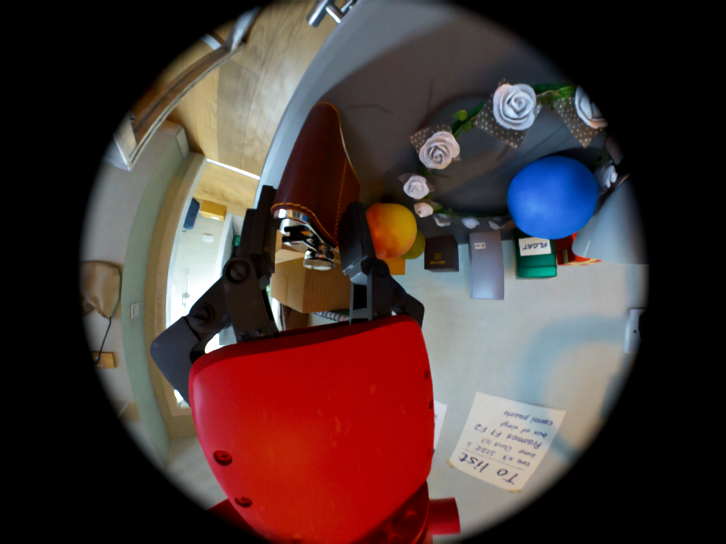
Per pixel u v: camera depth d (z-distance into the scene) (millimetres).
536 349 170
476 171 98
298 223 53
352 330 50
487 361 236
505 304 232
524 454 106
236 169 826
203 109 314
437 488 188
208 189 982
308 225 55
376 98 56
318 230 67
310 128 52
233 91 298
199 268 1286
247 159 755
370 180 136
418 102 54
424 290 376
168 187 461
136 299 328
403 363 51
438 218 161
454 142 58
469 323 282
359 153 102
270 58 218
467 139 71
